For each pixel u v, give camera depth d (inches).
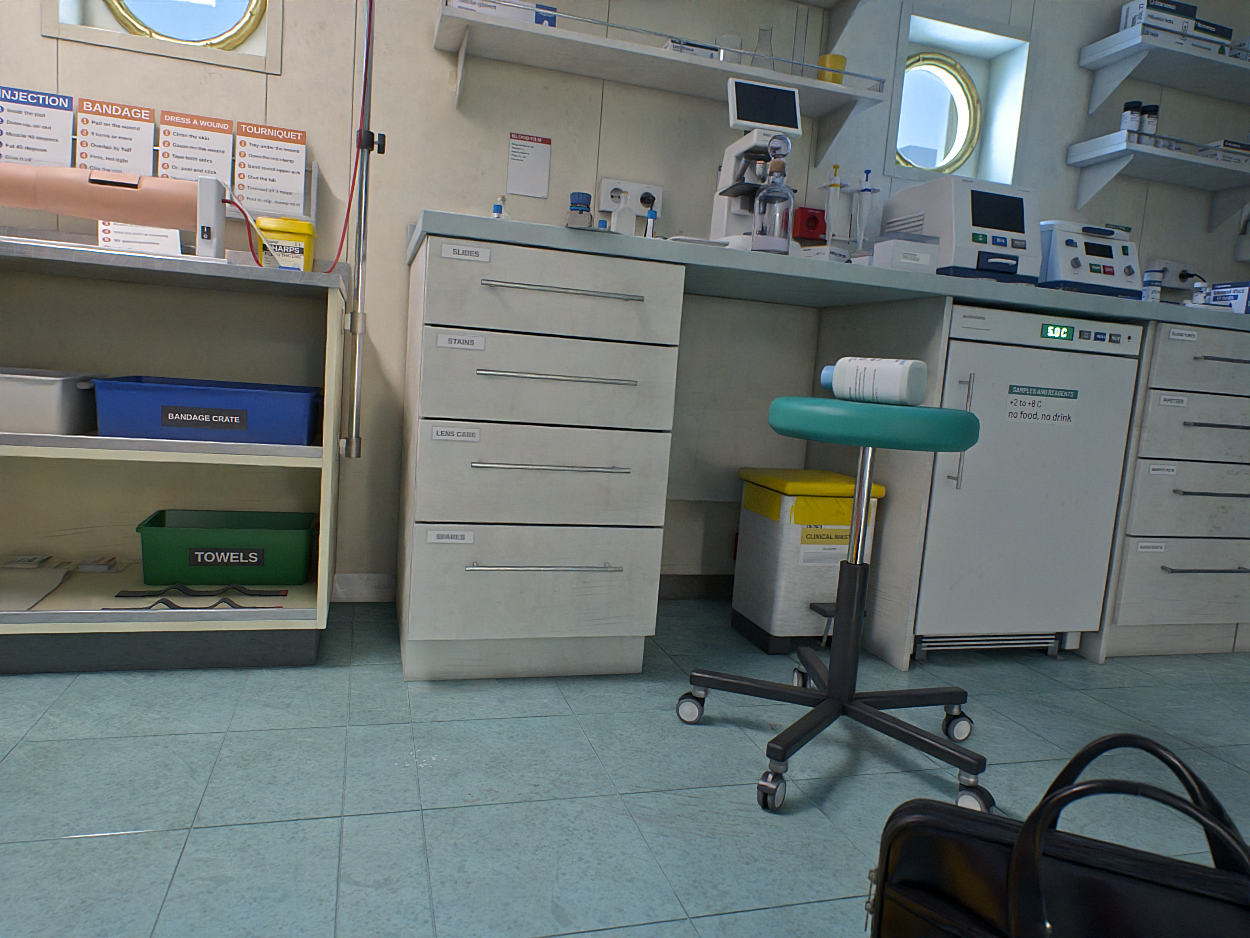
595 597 66.02
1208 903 25.36
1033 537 78.86
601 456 64.63
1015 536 78.24
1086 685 76.47
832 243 87.21
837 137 93.02
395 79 79.20
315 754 52.36
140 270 59.61
